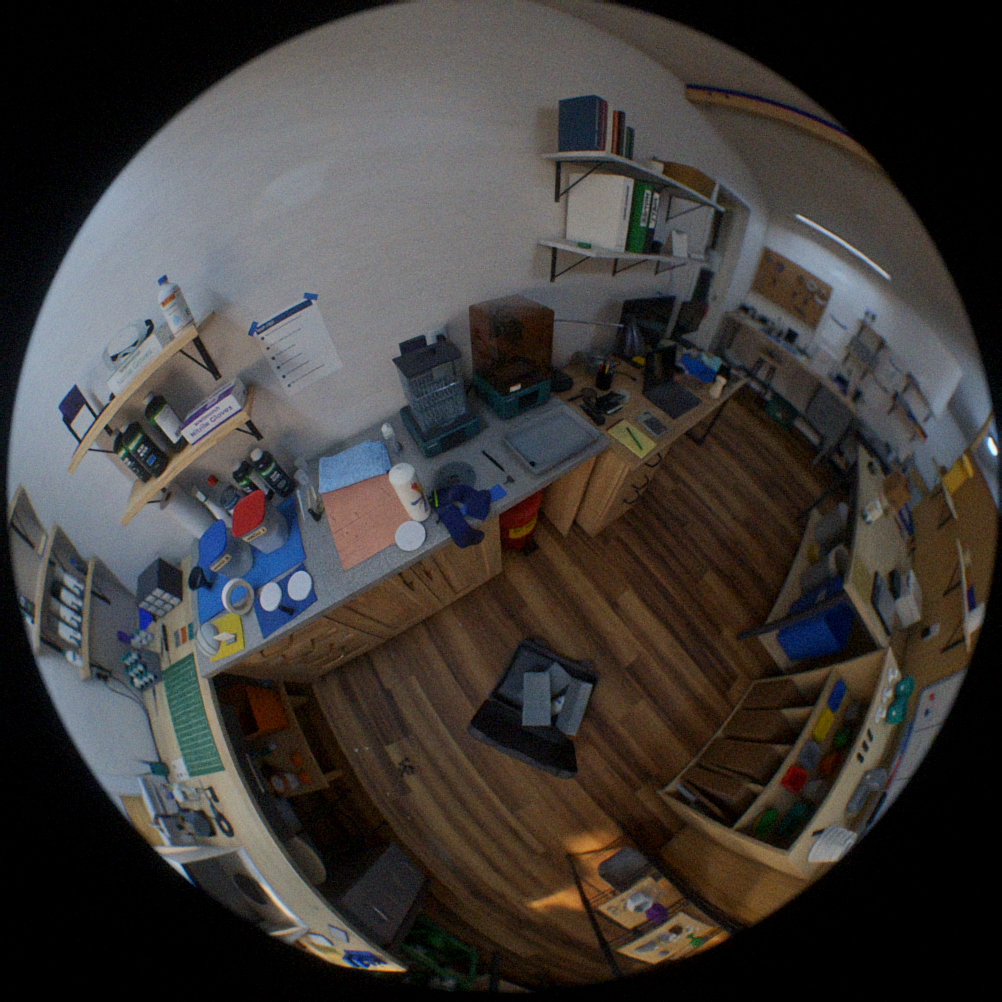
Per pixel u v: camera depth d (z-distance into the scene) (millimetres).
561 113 390
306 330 677
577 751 1039
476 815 842
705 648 1271
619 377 1425
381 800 852
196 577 627
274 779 622
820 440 2100
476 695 1227
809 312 1579
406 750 1042
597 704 1174
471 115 374
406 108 288
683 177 615
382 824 736
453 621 1448
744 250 1537
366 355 869
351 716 1119
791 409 2305
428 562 924
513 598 1518
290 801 722
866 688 351
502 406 999
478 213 685
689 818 589
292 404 809
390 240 625
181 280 300
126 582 538
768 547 1583
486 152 507
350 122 259
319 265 561
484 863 649
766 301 2001
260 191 288
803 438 2277
